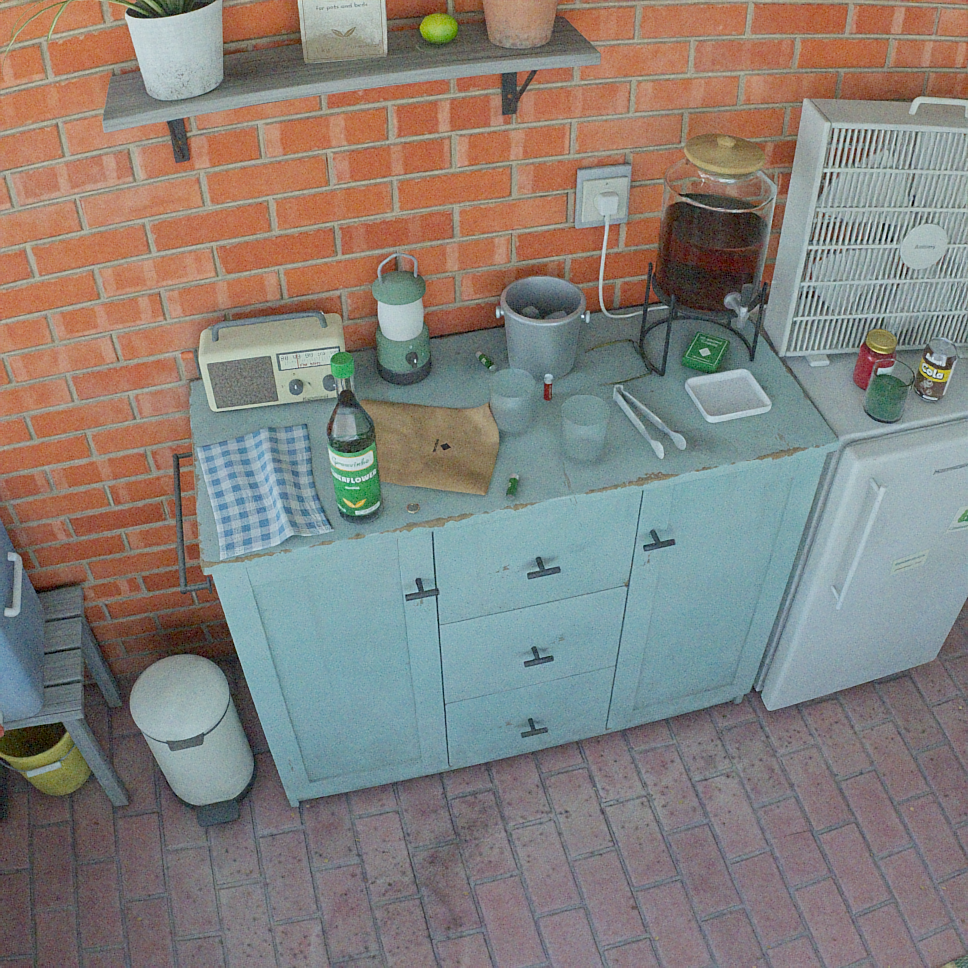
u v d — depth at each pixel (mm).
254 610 1625
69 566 2070
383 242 1746
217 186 1587
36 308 1640
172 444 1928
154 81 1292
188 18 1223
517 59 1384
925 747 2204
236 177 1586
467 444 1693
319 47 1372
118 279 1651
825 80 1724
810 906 1936
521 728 2088
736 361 1856
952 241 1725
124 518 2019
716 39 1624
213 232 1643
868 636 2132
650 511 1708
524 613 1812
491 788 2172
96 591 2141
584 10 1533
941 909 1903
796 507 1811
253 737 2259
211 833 2078
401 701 1922
